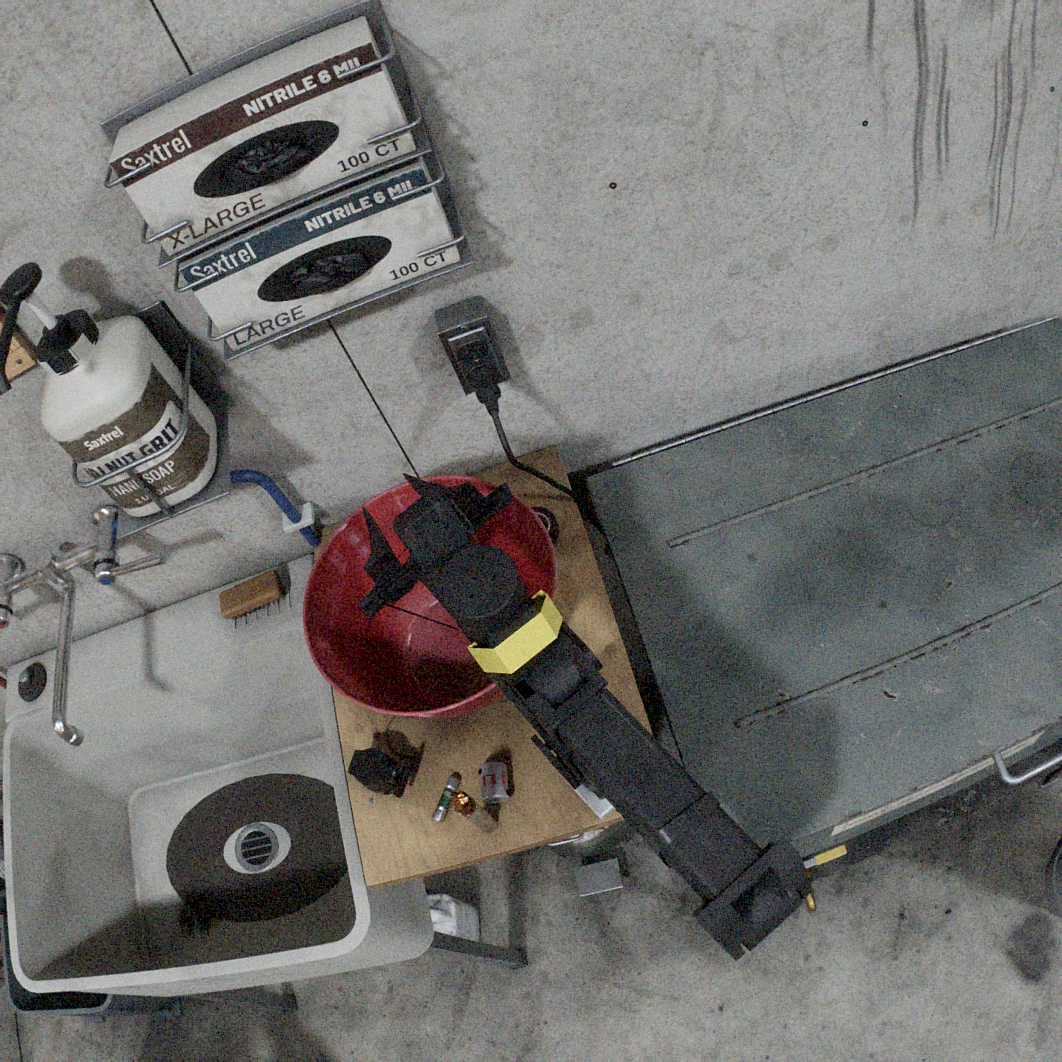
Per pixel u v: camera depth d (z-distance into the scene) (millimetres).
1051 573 894
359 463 1120
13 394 866
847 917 1539
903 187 923
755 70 764
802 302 1058
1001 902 1451
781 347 1121
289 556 1242
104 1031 1736
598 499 1106
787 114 815
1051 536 916
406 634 1070
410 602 1081
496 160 804
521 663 696
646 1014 1541
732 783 882
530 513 945
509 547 1030
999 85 804
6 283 674
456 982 1665
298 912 1278
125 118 649
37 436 928
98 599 1211
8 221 694
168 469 841
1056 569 894
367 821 965
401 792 942
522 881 1755
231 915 1297
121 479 831
